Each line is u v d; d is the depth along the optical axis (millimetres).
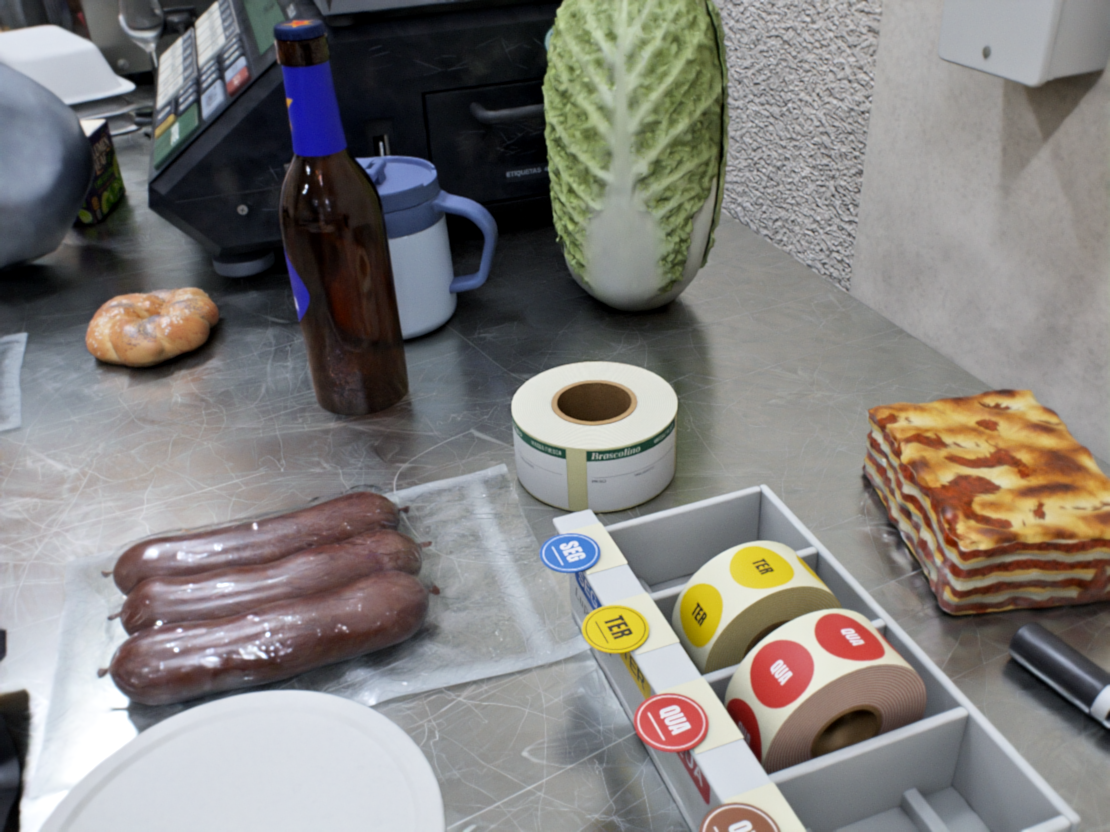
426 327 711
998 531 438
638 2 607
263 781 309
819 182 933
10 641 476
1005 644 446
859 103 852
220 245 773
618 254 677
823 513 529
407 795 303
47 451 614
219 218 762
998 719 411
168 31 1356
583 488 530
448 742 414
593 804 386
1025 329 598
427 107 769
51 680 454
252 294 793
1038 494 463
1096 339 551
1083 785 383
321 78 540
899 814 370
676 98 625
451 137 786
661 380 570
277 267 835
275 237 782
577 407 577
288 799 304
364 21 734
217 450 607
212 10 1031
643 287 694
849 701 348
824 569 434
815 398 625
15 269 858
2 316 780
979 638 449
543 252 836
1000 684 427
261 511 553
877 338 686
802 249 985
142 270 843
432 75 758
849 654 346
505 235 871
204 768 315
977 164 604
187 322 701
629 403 561
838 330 698
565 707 427
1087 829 368
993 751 350
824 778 345
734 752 333
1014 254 592
